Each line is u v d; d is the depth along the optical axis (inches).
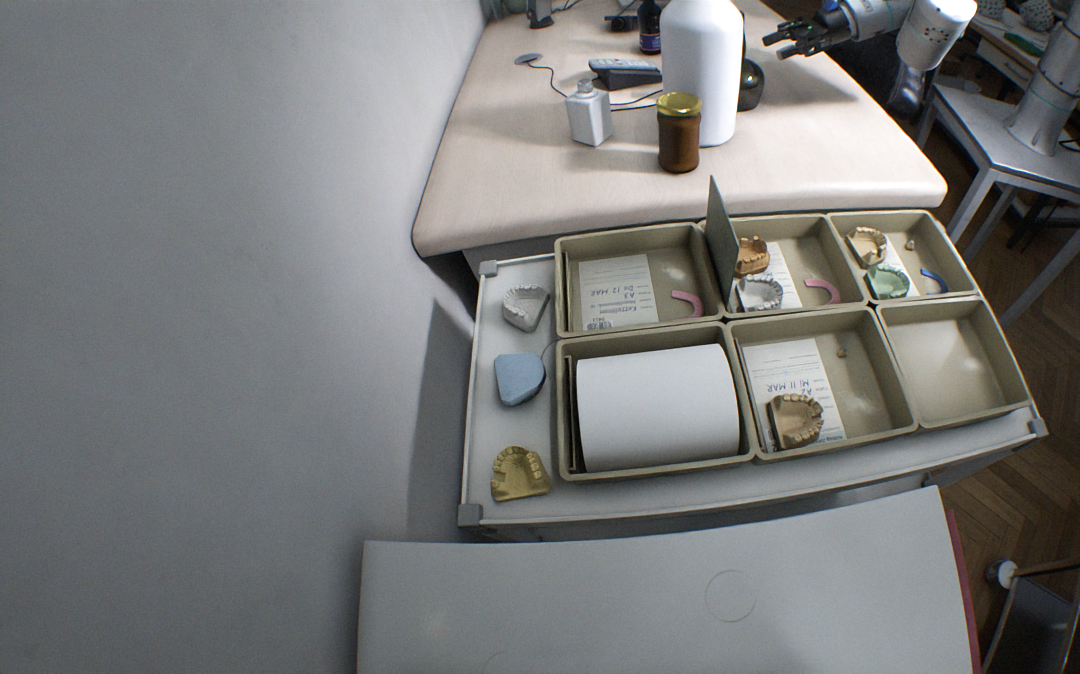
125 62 7.02
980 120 27.11
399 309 25.45
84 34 5.48
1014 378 16.22
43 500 5.16
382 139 23.94
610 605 14.86
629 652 13.83
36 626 4.11
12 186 4.59
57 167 5.69
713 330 20.62
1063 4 15.99
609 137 29.65
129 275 8.32
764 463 18.10
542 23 45.17
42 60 4.58
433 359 29.74
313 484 15.84
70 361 6.40
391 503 21.70
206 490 10.44
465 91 38.24
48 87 4.94
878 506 14.76
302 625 13.09
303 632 13.02
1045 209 55.25
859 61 35.53
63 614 4.83
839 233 24.05
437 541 26.22
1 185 4.32
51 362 5.86
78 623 5.12
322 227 18.11
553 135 30.88
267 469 13.39
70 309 6.44
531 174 28.59
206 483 10.50
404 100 26.93
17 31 3.77
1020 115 24.26
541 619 14.91
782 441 18.10
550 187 27.48
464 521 18.87
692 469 18.05
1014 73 46.59
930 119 33.43
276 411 14.36
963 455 16.18
